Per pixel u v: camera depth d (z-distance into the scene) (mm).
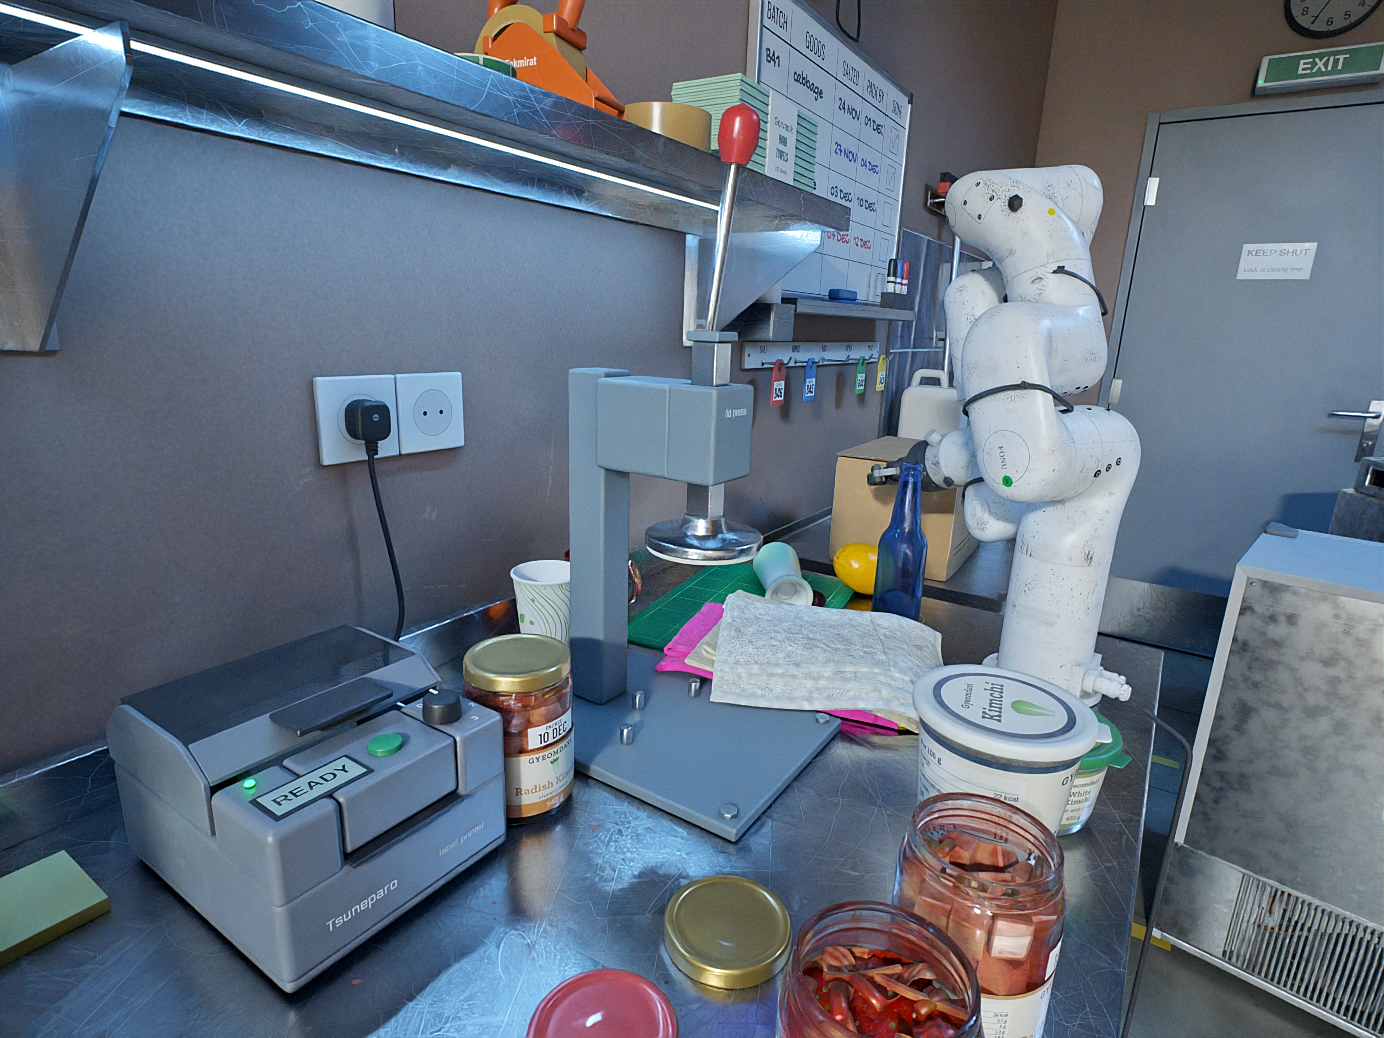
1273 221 2690
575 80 673
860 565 1077
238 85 560
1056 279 758
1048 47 2913
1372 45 2389
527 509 968
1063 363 730
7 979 434
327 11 419
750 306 1197
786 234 1077
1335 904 1375
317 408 705
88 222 544
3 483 529
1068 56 2931
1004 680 543
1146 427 3030
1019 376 711
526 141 703
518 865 540
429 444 814
